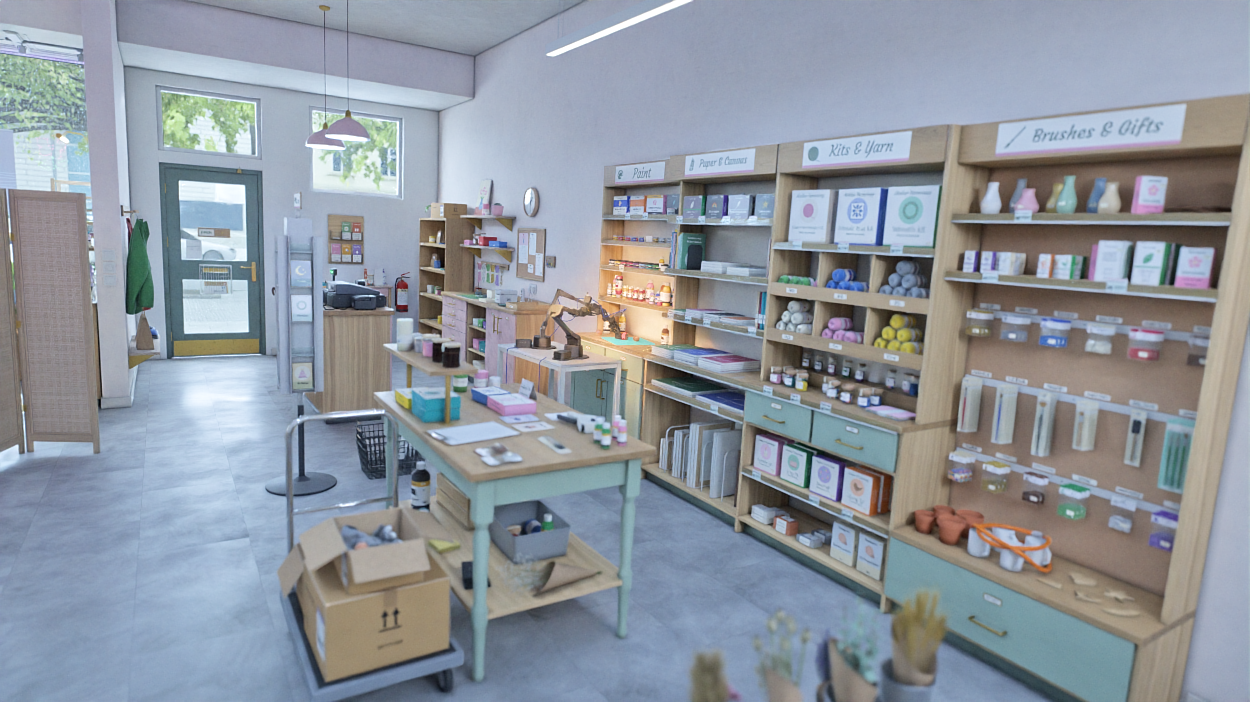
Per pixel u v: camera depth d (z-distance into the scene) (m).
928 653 1.738
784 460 3.744
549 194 6.652
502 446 2.602
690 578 3.426
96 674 2.481
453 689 2.503
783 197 3.803
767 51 4.223
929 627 1.680
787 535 3.752
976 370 3.193
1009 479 3.085
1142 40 2.619
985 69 3.118
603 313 5.179
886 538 3.327
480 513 2.437
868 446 3.203
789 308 3.803
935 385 3.135
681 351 4.411
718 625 3.017
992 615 2.743
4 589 2.999
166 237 7.819
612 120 5.687
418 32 7.234
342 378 5.708
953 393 3.219
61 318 4.597
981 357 3.172
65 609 2.874
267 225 8.315
